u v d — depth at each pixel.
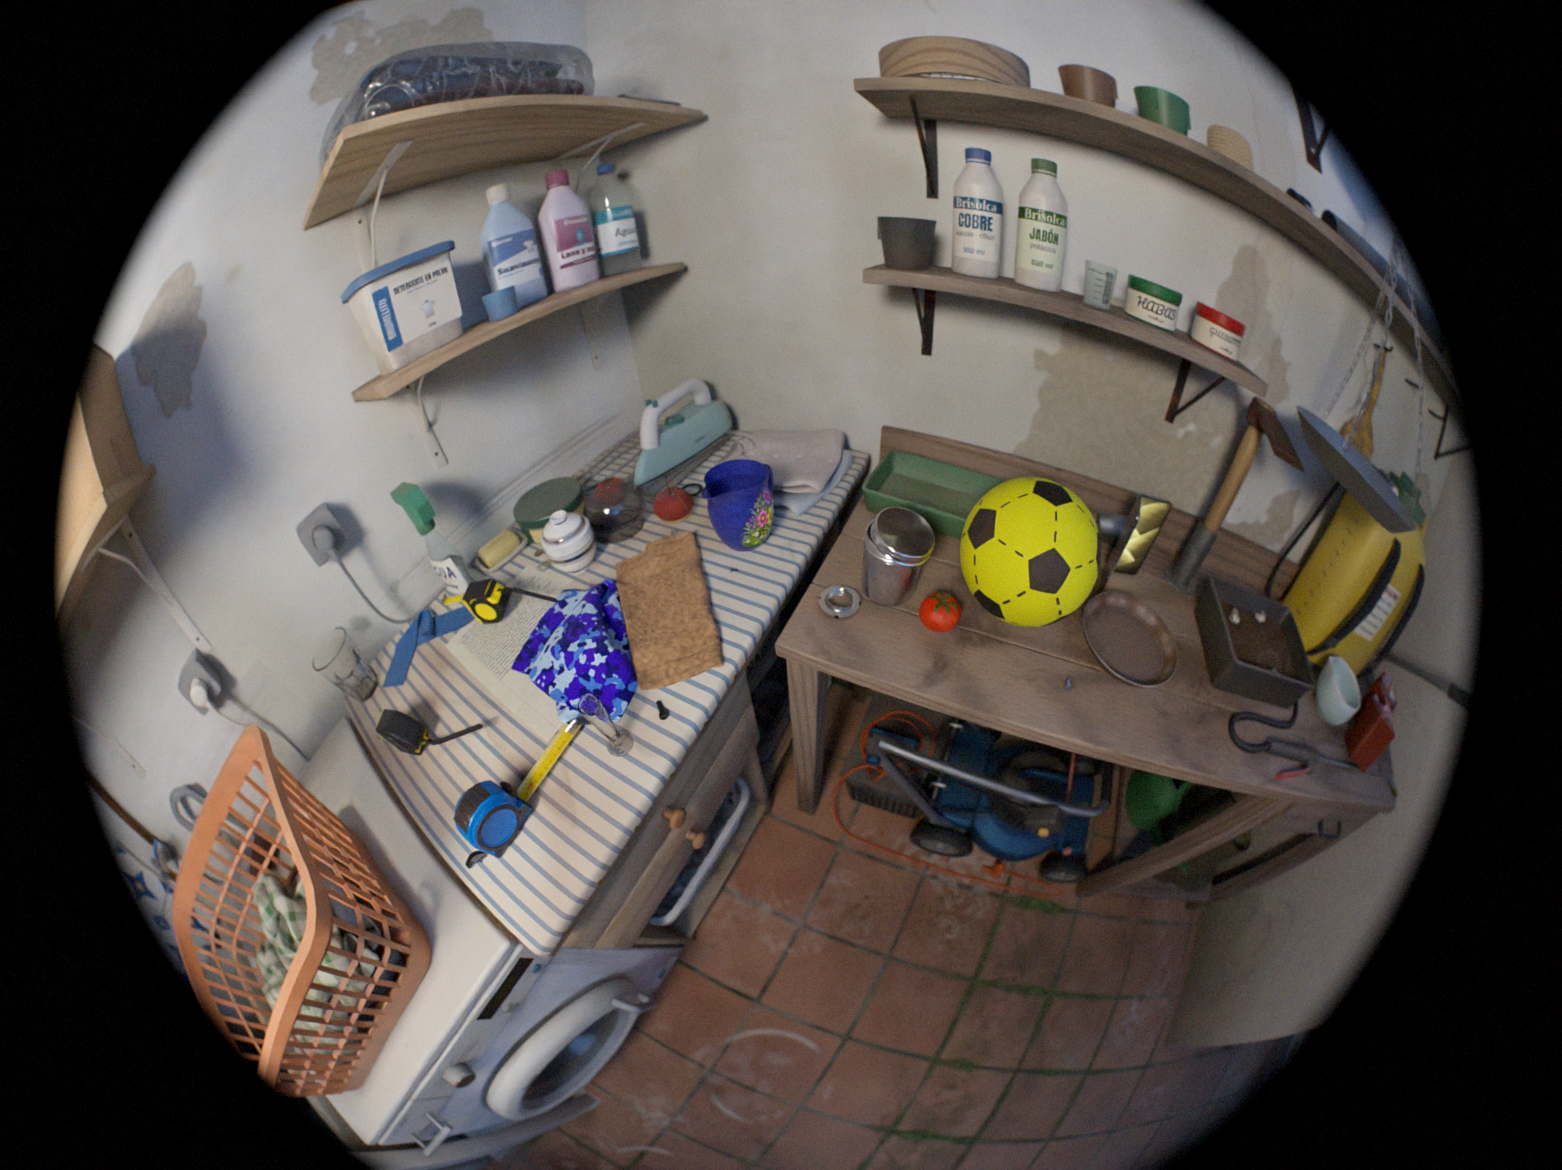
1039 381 0.636
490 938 0.310
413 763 0.437
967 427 0.766
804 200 0.602
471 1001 0.247
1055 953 0.737
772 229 0.665
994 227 0.429
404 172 0.286
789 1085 0.582
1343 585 0.281
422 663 0.563
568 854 0.372
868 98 0.345
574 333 0.827
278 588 0.394
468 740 0.469
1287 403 0.345
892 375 0.772
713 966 0.860
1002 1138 0.303
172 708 0.171
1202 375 0.444
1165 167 0.251
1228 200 0.217
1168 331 0.370
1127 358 0.517
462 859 0.353
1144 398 0.539
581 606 0.565
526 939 0.297
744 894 1.014
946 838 0.928
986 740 1.120
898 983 0.783
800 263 0.694
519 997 0.320
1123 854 0.801
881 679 0.531
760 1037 0.700
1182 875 0.629
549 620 0.608
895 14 0.266
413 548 0.639
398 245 0.404
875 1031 0.686
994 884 0.936
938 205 0.516
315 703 0.472
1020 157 0.391
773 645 1.215
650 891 0.544
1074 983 0.645
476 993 0.257
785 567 0.659
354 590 0.538
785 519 0.743
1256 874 0.438
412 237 0.418
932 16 0.247
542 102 0.281
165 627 0.173
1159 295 0.343
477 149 0.345
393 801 0.420
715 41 0.389
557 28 0.325
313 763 0.436
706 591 0.619
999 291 0.442
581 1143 0.356
